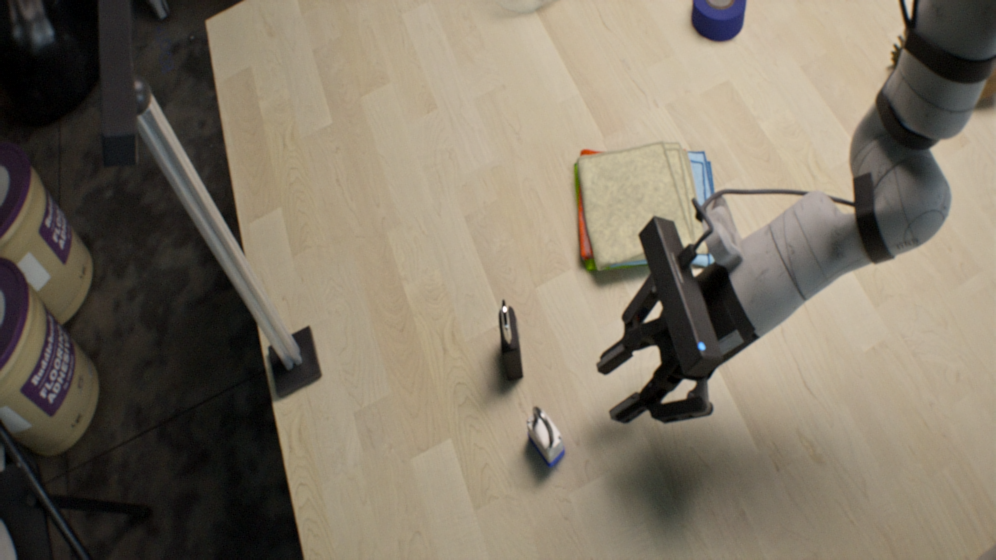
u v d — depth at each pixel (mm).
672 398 840
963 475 744
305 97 1141
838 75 1010
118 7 590
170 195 2202
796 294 660
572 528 792
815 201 651
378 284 968
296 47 1197
